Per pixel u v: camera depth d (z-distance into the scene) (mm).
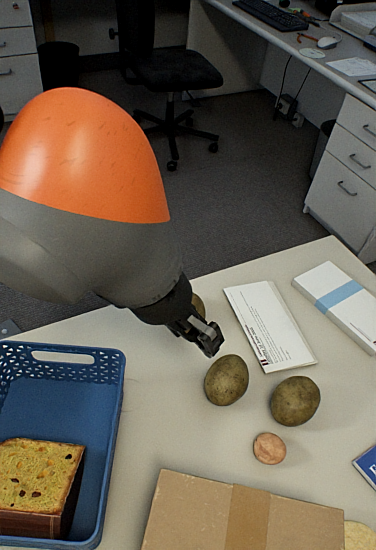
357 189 1871
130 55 2297
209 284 904
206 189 2347
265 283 903
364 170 1804
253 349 805
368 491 651
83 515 592
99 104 296
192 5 2521
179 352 787
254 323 831
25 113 306
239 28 2767
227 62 2919
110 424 680
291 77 2852
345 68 1829
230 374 686
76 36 2949
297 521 525
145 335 806
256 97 3135
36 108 300
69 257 309
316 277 915
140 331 811
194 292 886
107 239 313
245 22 2152
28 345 646
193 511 523
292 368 776
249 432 698
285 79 2909
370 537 600
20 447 590
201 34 2684
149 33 1892
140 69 2179
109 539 581
